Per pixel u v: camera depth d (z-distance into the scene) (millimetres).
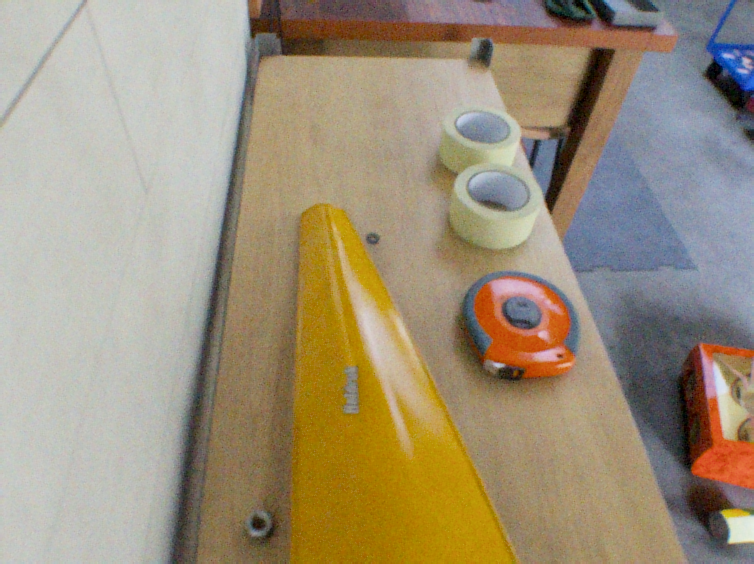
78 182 293
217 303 658
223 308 694
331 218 670
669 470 1414
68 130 281
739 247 2005
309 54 1070
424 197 747
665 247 1968
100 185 323
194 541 516
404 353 523
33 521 235
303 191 739
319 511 419
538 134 1377
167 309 454
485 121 812
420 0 1079
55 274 266
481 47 998
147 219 409
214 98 667
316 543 406
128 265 368
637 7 1139
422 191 755
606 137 1285
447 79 958
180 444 483
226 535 448
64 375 272
